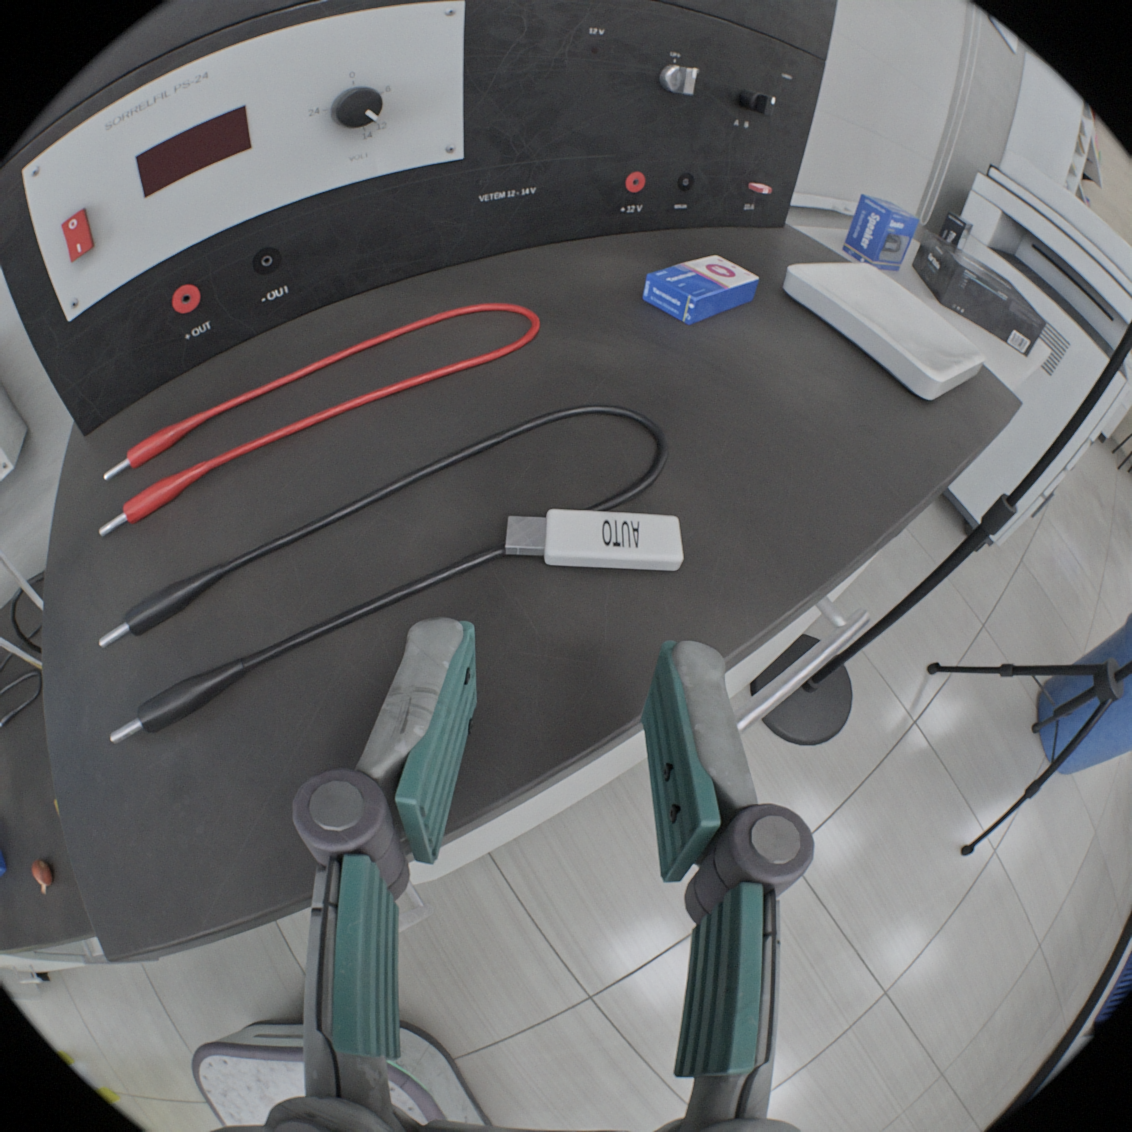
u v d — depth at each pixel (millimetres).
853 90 452
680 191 305
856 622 272
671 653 101
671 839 79
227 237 176
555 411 198
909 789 866
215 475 179
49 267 105
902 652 1042
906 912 717
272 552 161
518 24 147
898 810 843
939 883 743
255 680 137
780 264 322
